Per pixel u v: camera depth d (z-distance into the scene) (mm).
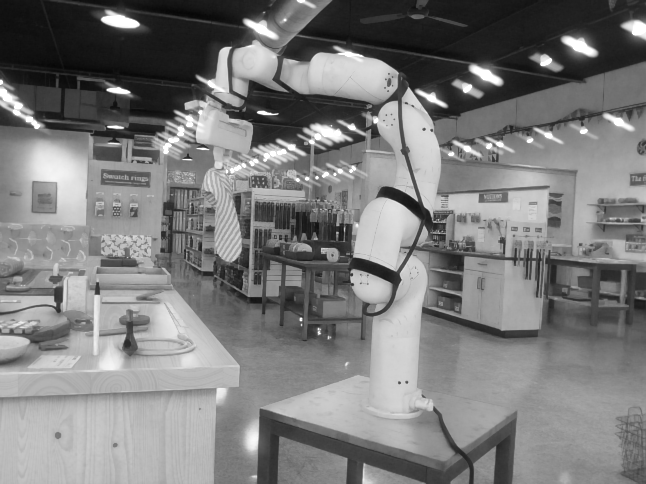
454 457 946
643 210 9784
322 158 25124
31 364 971
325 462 2889
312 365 4873
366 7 8078
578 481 2764
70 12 8707
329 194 24187
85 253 3143
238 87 1287
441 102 13990
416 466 945
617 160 10343
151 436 1024
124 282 2022
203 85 12991
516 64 10474
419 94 13261
